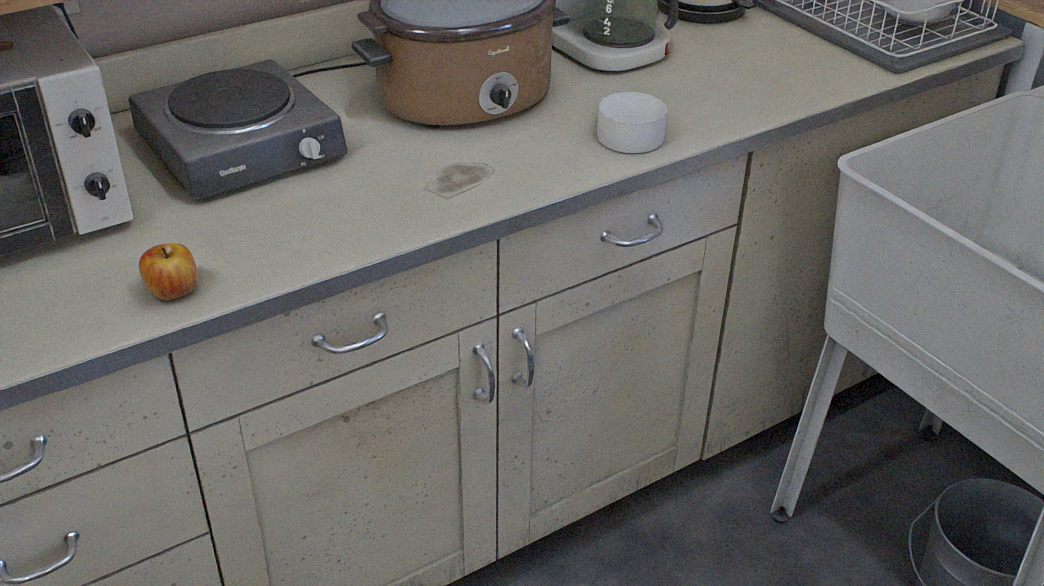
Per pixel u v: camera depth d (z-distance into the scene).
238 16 1.907
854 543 2.270
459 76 1.724
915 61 2.026
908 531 2.297
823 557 2.239
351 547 1.839
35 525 1.446
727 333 2.115
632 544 2.260
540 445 1.982
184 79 1.858
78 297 1.421
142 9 1.808
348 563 1.856
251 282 1.452
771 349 2.234
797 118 1.848
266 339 1.499
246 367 1.505
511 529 2.055
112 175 1.484
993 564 2.184
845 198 1.815
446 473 1.876
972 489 2.103
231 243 1.524
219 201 1.610
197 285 1.445
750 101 1.891
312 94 1.732
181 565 1.631
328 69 1.961
